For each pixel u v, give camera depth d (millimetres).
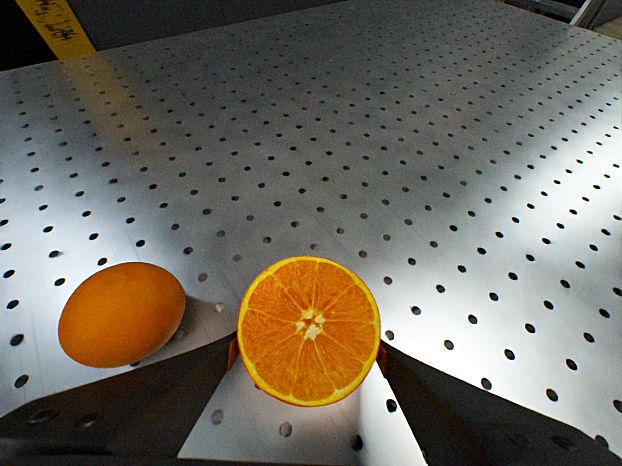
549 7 1099
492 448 52
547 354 147
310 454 119
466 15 473
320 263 139
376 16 452
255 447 120
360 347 117
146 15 565
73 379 132
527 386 138
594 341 153
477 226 198
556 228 200
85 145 232
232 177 217
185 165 223
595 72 359
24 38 709
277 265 136
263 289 129
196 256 174
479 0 529
